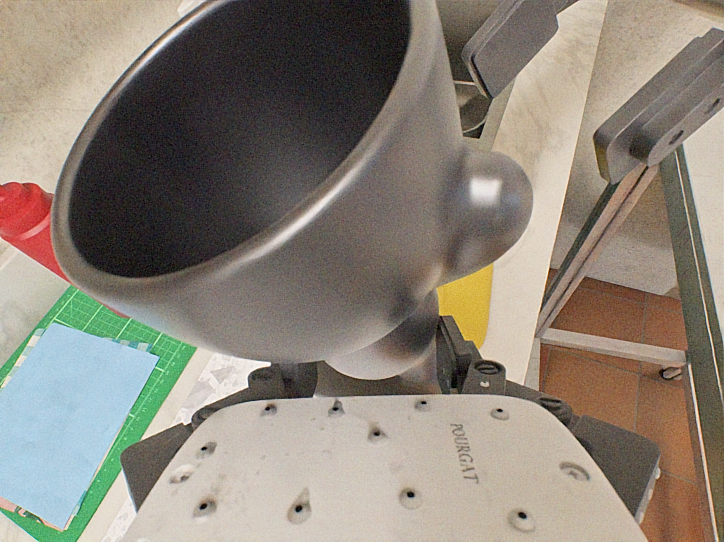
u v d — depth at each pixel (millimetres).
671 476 1025
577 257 785
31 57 409
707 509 880
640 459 99
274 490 75
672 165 461
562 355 1226
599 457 100
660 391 1131
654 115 121
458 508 68
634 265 1214
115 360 421
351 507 69
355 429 92
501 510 67
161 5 524
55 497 357
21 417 404
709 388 340
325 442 88
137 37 506
